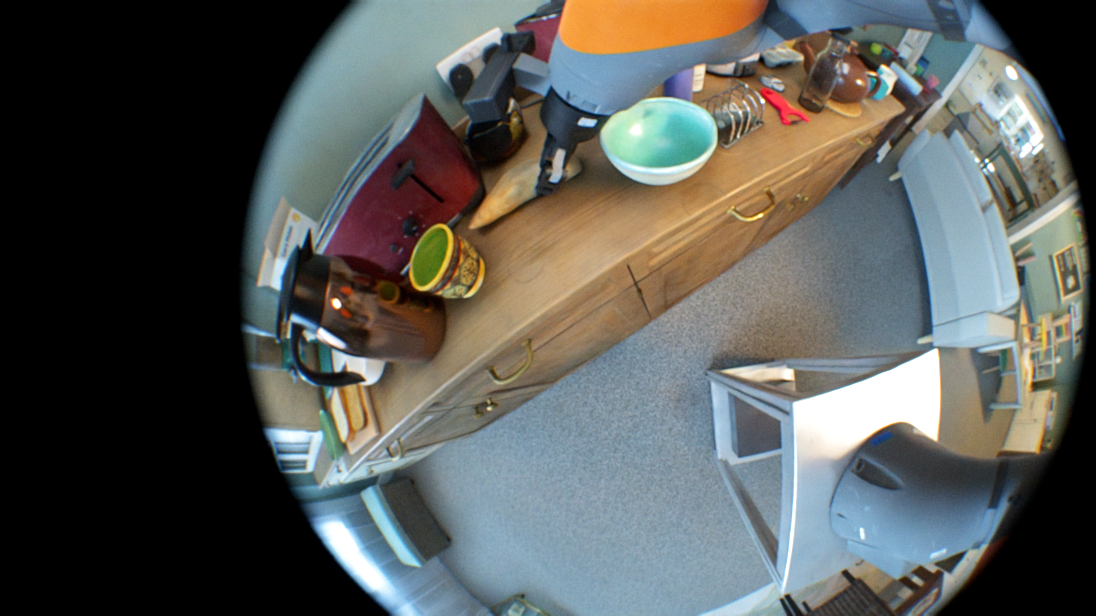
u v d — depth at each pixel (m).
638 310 0.710
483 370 0.372
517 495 0.931
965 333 0.684
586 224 0.327
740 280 1.240
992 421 0.792
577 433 1.048
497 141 0.317
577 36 0.106
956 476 0.096
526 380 0.621
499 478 0.954
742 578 0.764
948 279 0.863
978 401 0.908
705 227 0.477
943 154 0.782
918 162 1.039
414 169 0.187
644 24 0.092
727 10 0.082
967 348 1.062
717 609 0.668
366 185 0.150
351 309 0.126
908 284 1.221
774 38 0.128
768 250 1.282
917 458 0.175
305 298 0.064
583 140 0.229
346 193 0.152
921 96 0.581
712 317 1.193
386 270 0.196
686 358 1.144
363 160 0.171
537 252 0.318
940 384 1.018
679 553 0.849
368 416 0.219
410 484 0.796
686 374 1.124
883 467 0.211
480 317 0.294
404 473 0.864
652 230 0.323
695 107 0.296
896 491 0.163
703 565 0.816
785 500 0.287
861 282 1.229
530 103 0.409
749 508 0.511
